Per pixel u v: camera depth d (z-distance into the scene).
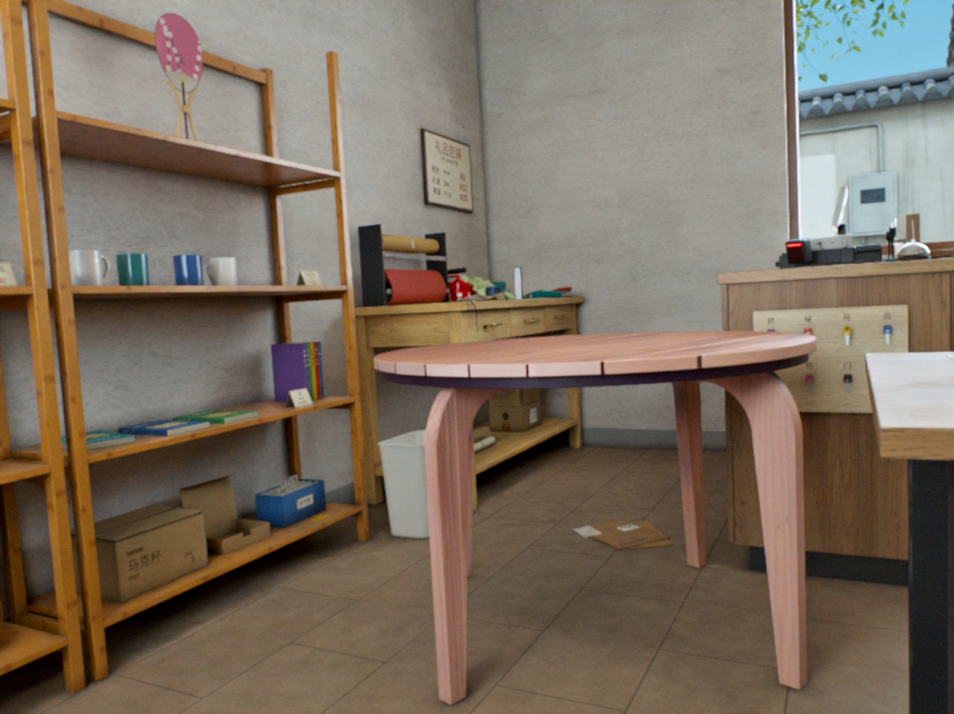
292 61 2.974
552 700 1.604
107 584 1.938
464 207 4.245
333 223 3.197
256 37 2.794
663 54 3.985
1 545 1.929
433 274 3.683
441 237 3.768
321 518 2.625
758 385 1.592
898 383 0.818
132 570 1.955
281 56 2.917
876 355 1.153
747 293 2.215
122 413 2.259
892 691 1.561
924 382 0.814
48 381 1.696
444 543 1.582
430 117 3.950
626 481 3.486
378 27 3.524
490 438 3.649
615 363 1.394
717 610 2.013
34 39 1.687
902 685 1.582
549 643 1.874
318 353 2.739
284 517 2.534
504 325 3.418
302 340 3.005
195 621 2.129
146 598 1.949
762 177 3.817
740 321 2.232
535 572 2.375
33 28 1.685
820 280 2.122
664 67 3.989
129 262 2.035
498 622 2.015
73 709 1.671
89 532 1.781
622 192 4.153
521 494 3.355
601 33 4.126
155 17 2.385
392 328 3.211
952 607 0.622
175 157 2.215
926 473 1.080
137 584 1.968
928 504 1.082
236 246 2.690
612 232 4.199
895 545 2.095
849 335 2.089
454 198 4.140
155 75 2.383
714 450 4.050
